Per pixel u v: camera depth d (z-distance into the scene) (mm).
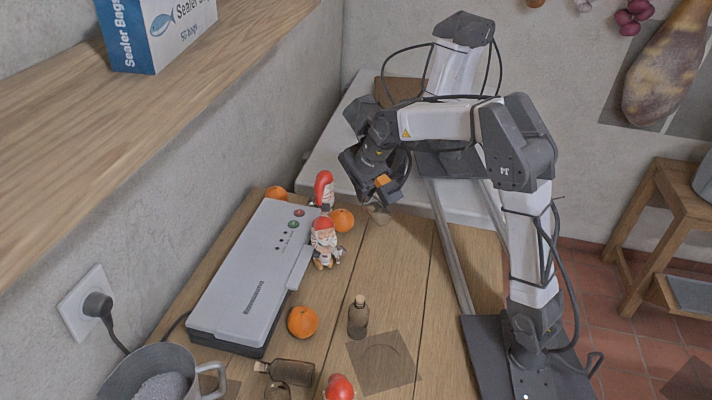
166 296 880
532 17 1756
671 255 1764
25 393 572
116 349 748
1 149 362
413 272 979
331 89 1941
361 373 783
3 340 525
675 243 1729
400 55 1964
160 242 825
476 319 855
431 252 1035
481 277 979
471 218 1214
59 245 586
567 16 1726
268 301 815
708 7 1499
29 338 563
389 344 832
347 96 1739
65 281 607
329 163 1360
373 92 1781
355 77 1900
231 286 838
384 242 1050
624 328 1964
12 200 312
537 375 756
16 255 278
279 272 872
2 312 517
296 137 1556
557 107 1940
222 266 876
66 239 596
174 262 887
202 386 749
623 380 1762
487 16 1791
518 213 651
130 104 435
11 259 275
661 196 2071
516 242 682
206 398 685
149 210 772
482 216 1209
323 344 825
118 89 459
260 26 643
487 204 1163
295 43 1368
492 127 613
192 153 881
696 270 2256
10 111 412
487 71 1134
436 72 1070
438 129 718
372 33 1935
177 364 684
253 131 1167
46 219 299
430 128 730
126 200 706
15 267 279
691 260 2232
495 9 1769
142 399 667
